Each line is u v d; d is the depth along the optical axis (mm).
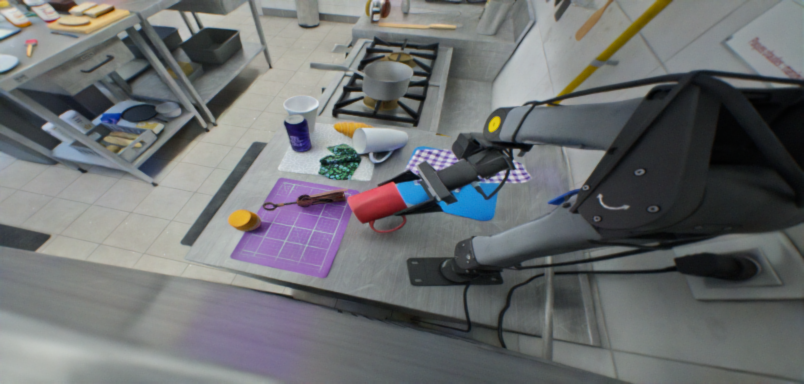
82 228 1522
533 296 482
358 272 506
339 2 2974
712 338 260
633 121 163
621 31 523
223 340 54
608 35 557
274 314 133
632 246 200
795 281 219
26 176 1746
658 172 148
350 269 509
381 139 620
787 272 225
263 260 515
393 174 651
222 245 537
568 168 544
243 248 530
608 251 398
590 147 211
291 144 660
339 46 2826
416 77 983
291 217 573
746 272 242
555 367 211
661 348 297
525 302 475
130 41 2239
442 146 711
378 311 1268
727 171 144
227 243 540
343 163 657
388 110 866
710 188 138
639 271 320
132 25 1216
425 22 1174
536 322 456
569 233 219
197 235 1489
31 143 1450
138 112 1779
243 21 3188
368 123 809
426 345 149
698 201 139
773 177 141
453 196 423
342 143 711
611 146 175
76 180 1729
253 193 614
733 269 245
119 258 1417
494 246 330
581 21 675
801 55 263
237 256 520
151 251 1441
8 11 1060
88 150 1460
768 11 300
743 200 138
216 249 532
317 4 2907
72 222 1544
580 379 151
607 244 202
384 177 645
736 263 248
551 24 840
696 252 289
